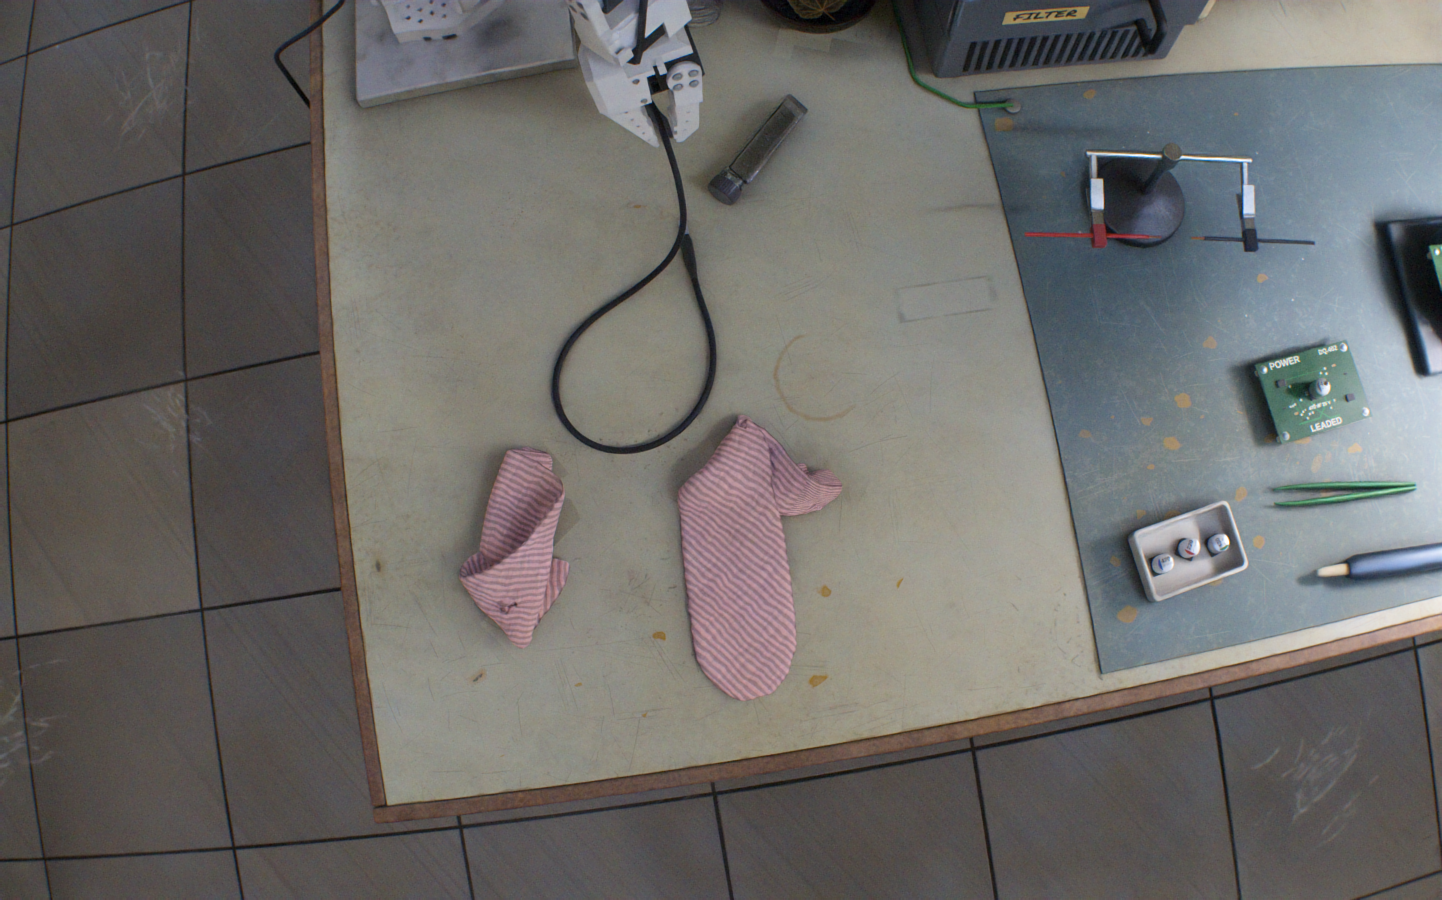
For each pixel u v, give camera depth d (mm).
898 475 819
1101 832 1523
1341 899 1494
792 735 790
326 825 1541
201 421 1641
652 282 845
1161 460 815
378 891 1524
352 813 1543
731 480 798
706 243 849
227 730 1565
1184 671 792
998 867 1518
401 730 794
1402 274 826
